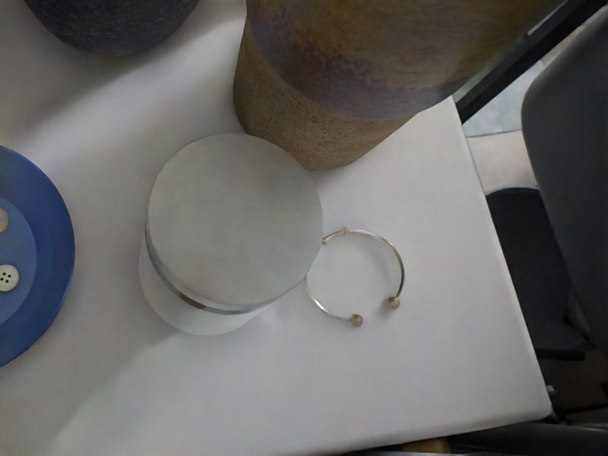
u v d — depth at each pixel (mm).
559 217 736
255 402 398
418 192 443
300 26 298
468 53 273
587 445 360
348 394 401
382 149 452
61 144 444
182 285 298
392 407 400
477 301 422
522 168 1448
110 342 405
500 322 418
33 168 411
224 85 463
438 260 429
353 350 409
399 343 412
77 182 437
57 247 405
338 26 278
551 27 662
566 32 672
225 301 296
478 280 426
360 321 408
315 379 403
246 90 407
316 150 402
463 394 404
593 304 701
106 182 437
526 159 1455
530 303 1305
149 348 405
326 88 322
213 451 388
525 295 1324
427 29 255
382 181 445
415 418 398
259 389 400
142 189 437
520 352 413
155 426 391
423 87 302
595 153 664
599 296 689
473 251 432
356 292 421
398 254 425
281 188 313
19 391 394
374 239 432
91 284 416
